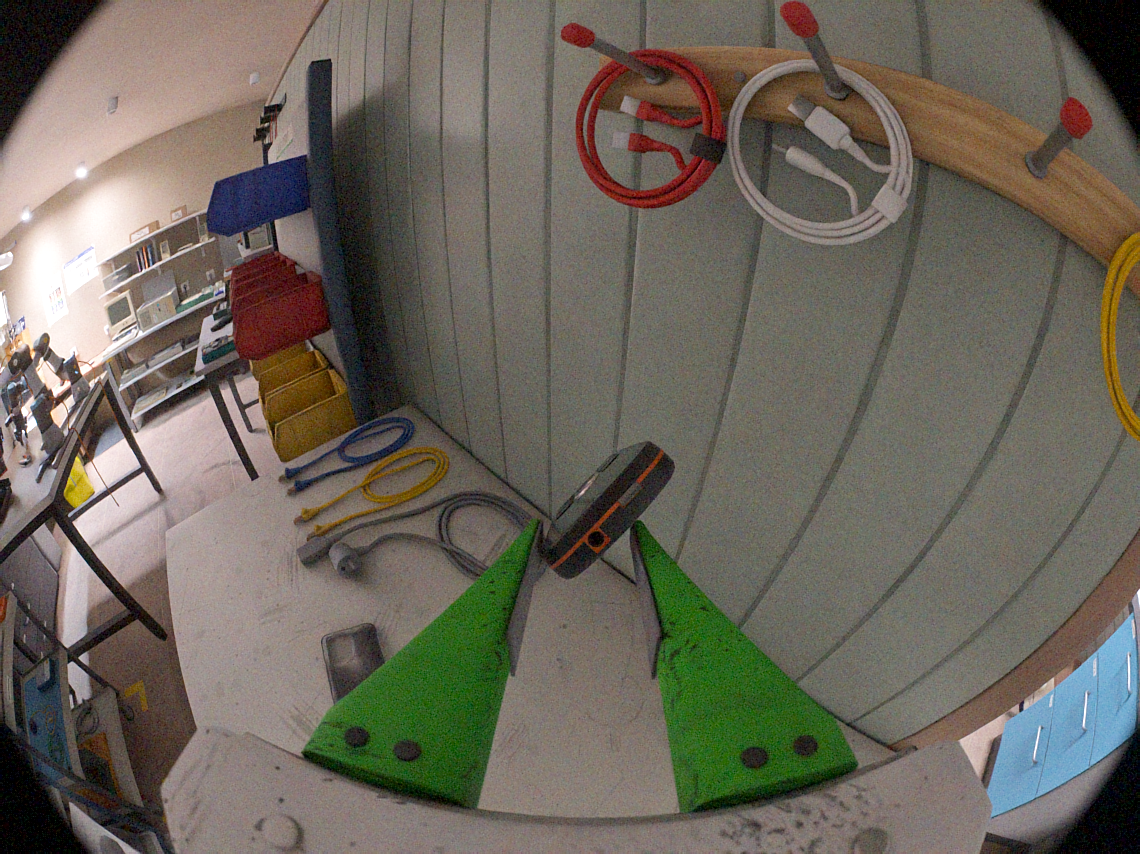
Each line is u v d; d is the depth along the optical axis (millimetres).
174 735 624
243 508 533
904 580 228
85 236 1221
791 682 63
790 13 69
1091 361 77
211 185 2122
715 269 256
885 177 146
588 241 325
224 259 2578
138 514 1401
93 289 1529
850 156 154
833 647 299
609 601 460
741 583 359
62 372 735
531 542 135
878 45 97
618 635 423
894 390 197
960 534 182
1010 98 53
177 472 1725
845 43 111
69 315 1364
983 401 151
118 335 1774
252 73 1354
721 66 153
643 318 320
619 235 300
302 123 497
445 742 52
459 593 461
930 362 172
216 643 338
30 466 484
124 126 816
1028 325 112
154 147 1420
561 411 453
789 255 214
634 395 364
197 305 2150
